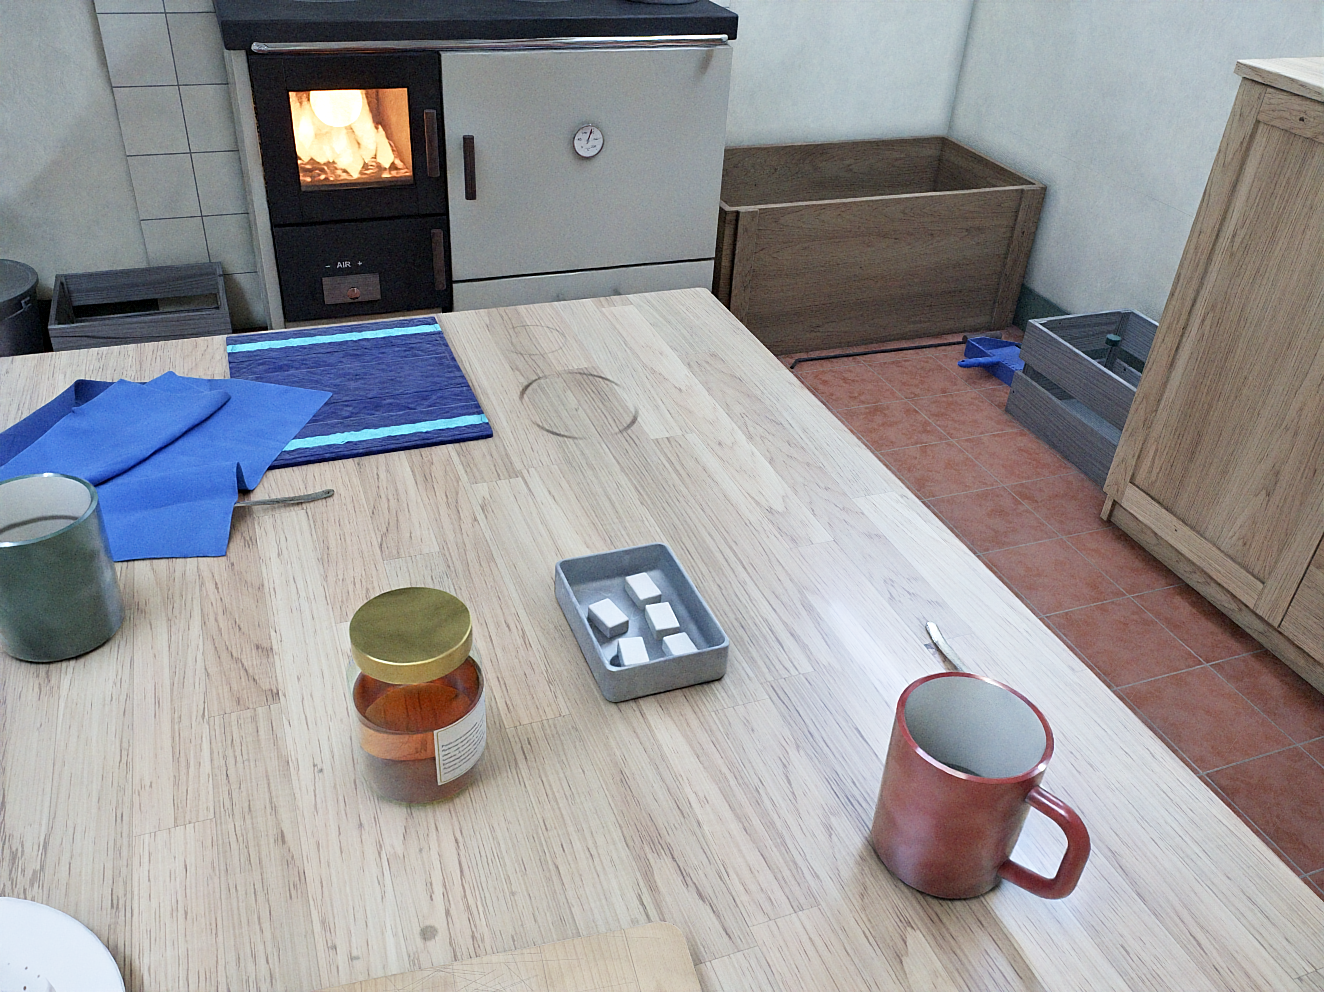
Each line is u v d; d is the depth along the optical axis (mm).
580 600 778
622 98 2207
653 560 802
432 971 521
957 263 2912
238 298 2772
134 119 2472
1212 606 2082
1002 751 608
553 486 904
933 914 584
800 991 543
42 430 909
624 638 730
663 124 2268
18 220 2509
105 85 2426
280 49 1890
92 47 2379
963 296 2981
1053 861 617
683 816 629
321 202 2107
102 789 621
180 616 746
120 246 2617
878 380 2781
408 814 619
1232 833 641
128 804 614
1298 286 1788
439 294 2294
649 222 2377
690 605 763
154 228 2611
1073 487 2408
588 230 2336
